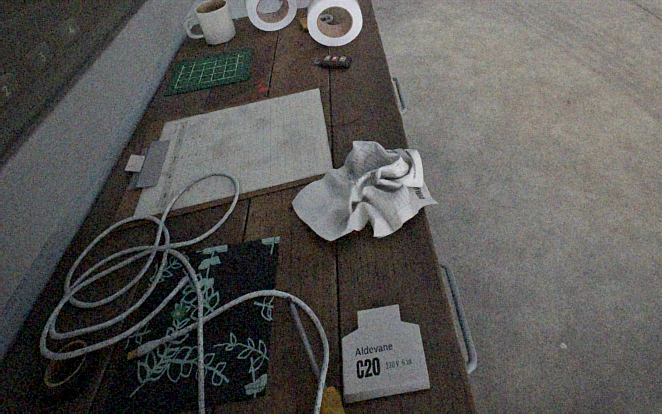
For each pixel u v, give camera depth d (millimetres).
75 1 310
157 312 479
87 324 482
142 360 441
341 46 949
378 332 420
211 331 456
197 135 738
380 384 384
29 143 168
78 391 424
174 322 470
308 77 859
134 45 258
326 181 614
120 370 436
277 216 576
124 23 257
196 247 549
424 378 384
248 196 608
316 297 475
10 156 161
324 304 467
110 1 355
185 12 346
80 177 193
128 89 244
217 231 566
